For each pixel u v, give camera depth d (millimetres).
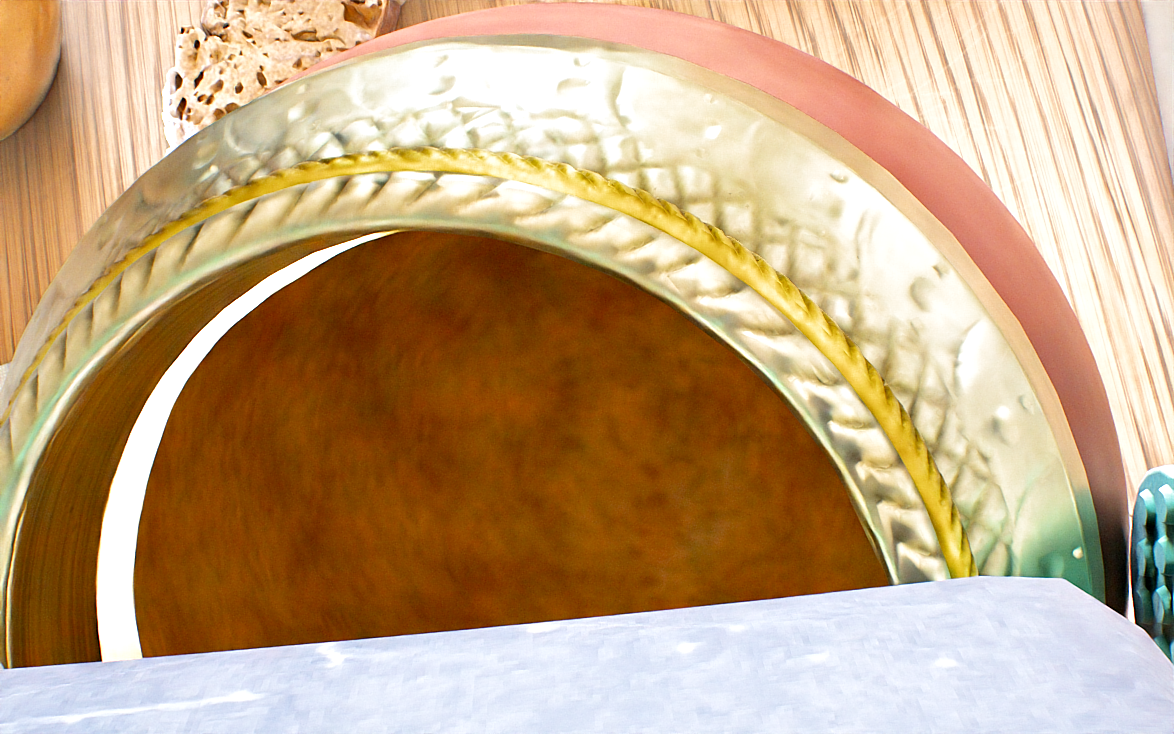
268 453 182
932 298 109
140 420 129
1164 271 465
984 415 107
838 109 122
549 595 203
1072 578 111
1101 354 465
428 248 187
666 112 111
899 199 113
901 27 495
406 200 102
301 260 125
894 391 104
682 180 107
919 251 110
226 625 172
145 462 131
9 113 525
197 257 105
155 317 108
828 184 110
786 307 100
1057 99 481
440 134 110
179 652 163
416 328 194
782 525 200
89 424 116
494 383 202
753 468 202
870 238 109
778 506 200
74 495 120
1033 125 481
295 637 182
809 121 116
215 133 120
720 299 98
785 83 122
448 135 109
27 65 520
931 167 124
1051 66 483
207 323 122
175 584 165
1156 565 120
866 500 98
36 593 118
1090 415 124
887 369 105
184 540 168
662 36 125
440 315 195
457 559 201
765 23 505
